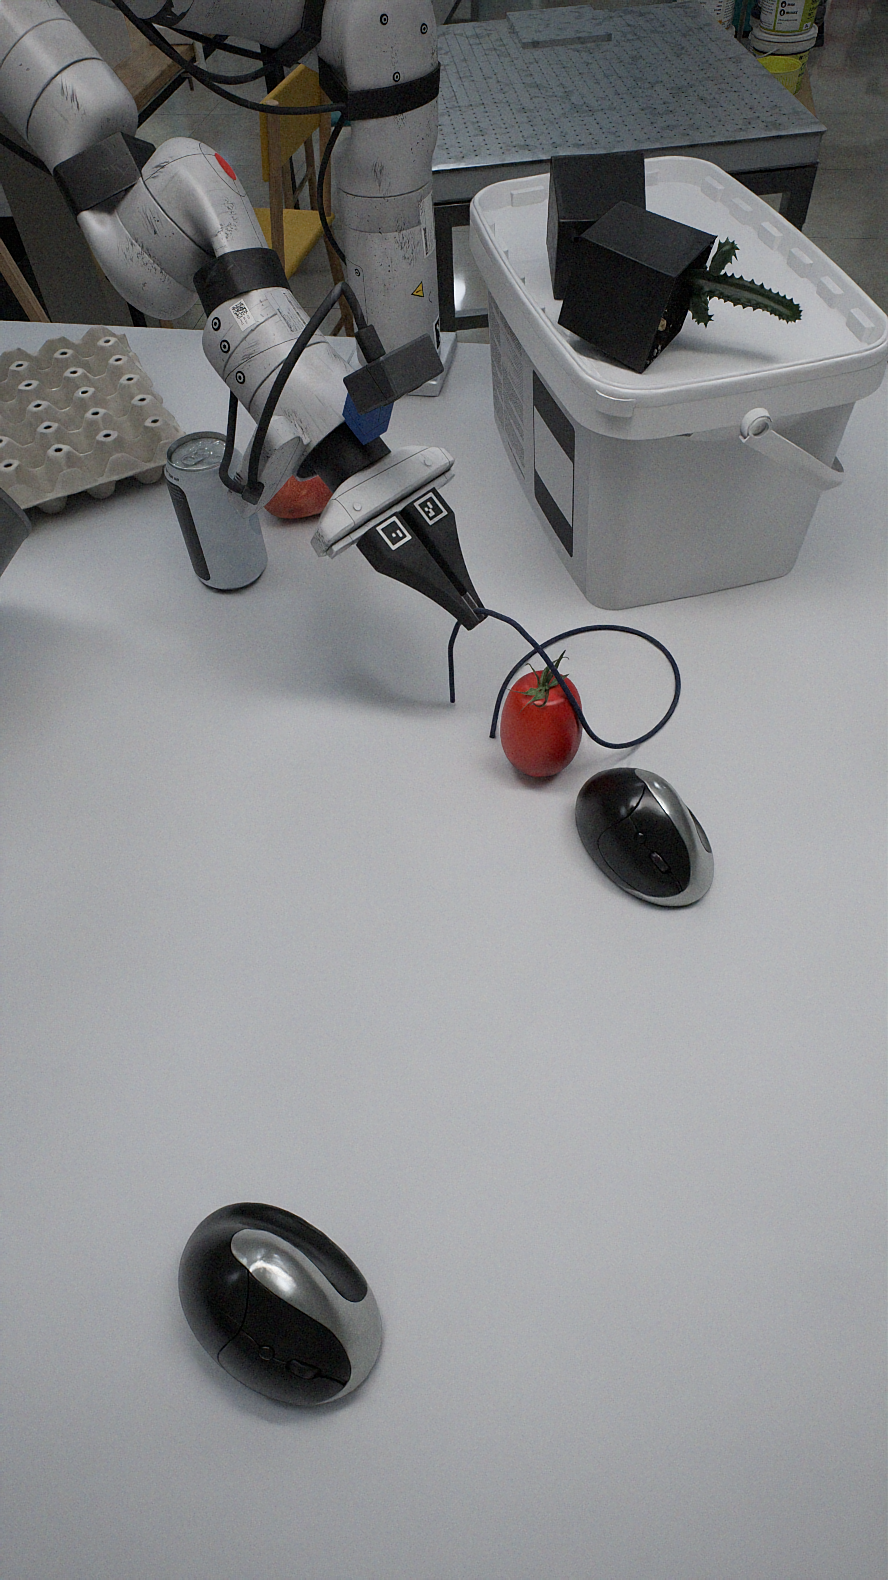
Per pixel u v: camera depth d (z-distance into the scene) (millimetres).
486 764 705
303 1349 441
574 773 695
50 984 612
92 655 801
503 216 847
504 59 2116
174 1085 566
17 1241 517
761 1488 434
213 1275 452
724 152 1777
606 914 622
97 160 589
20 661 801
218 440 777
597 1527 428
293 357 539
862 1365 461
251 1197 524
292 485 860
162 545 889
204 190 579
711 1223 504
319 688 763
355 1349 454
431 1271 497
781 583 810
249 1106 556
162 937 629
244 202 606
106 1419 464
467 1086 556
